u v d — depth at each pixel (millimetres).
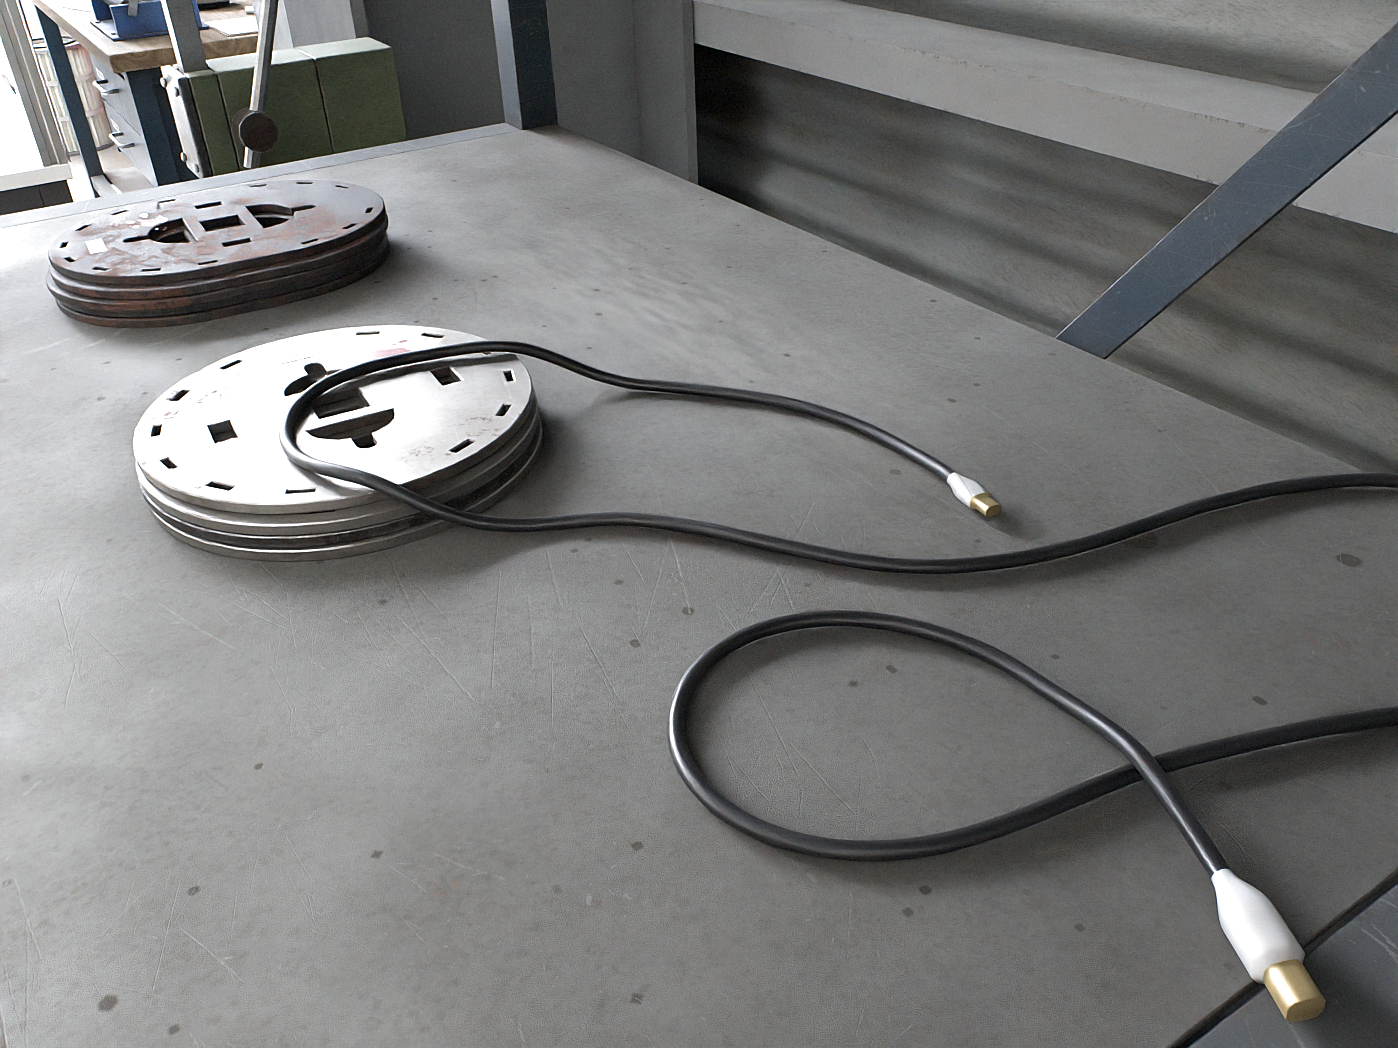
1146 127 1359
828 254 838
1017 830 381
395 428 583
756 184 2352
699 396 657
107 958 355
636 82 2227
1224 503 537
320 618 495
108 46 2691
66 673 470
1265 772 403
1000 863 374
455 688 454
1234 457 581
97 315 772
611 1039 327
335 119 1328
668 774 412
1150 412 623
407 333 682
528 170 1039
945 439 606
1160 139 1349
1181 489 558
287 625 492
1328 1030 322
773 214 2380
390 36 1947
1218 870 356
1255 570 501
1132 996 332
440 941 356
